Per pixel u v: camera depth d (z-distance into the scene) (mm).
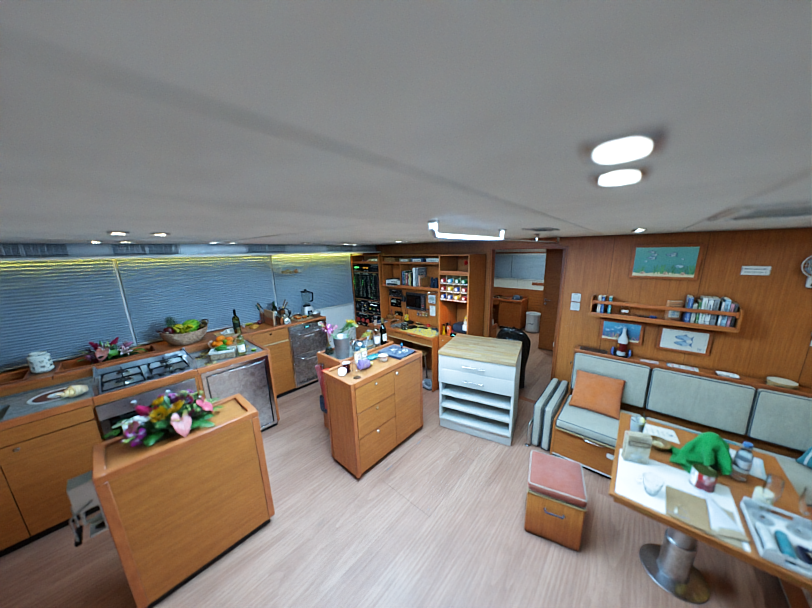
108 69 175
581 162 388
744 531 1152
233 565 1692
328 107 229
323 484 2284
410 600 1508
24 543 1811
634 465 1522
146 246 2575
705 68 186
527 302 6558
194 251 2859
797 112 248
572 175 457
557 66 182
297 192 547
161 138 281
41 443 1802
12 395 2022
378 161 373
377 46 162
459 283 3349
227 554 1756
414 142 307
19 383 2044
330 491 2216
